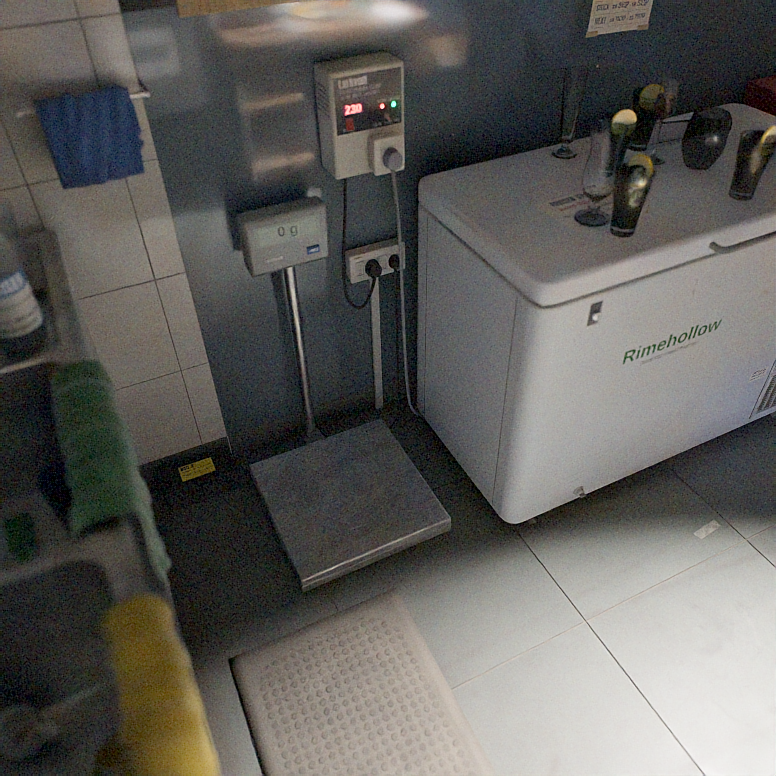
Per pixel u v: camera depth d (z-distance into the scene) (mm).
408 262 2077
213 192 1680
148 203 1626
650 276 1542
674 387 1875
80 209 1566
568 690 1650
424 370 2137
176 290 1792
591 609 1807
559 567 1904
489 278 1596
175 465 2107
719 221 1585
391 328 2207
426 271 1898
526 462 1773
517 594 1844
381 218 1940
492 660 1709
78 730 1003
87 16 1356
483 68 1803
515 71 1851
